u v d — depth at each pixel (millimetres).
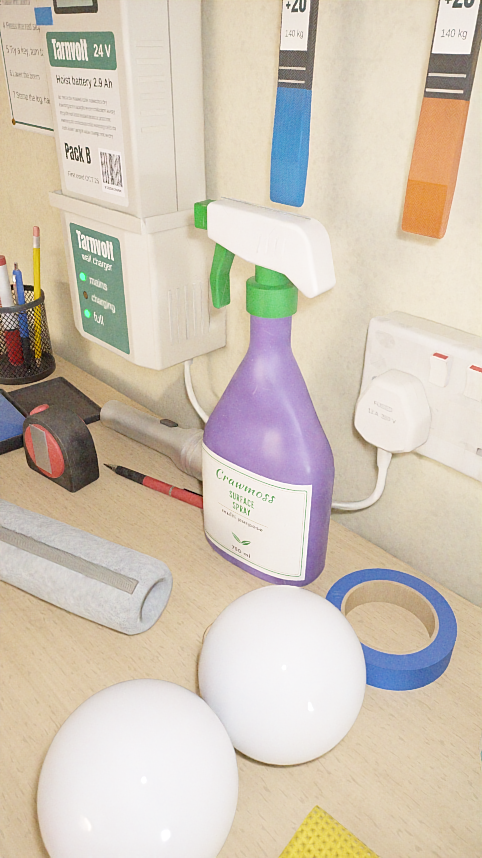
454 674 415
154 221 494
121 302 546
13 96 719
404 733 380
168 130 484
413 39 376
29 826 333
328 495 444
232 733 327
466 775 358
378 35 390
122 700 293
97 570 425
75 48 475
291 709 313
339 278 479
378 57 395
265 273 382
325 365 522
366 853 311
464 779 356
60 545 445
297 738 317
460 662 424
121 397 733
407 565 502
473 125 368
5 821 335
